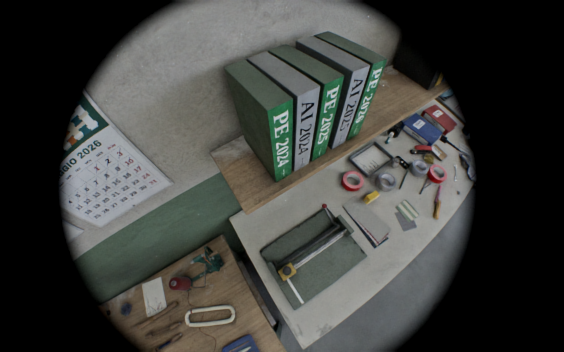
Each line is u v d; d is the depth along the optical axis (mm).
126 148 437
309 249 903
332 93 360
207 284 1033
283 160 454
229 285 1020
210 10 318
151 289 1040
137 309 985
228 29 366
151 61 335
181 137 514
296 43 436
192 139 540
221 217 1009
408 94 657
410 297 1444
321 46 405
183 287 955
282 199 1070
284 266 809
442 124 1163
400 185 1029
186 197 723
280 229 987
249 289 1001
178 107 444
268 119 323
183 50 353
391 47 678
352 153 1175
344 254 873
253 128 441
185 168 609
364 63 355
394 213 958
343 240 905
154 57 332
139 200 589
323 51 391
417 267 1557
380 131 588
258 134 428
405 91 668
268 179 533
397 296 1469
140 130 431
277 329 1203
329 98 367
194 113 482
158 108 418
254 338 878
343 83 380
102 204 511
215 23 343
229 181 544
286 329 1461
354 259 856
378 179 1022
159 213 704
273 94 326
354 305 776
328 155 551
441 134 1121
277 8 377
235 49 410
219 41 377
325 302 798
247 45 416
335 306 785
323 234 895
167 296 1015
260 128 390
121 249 731
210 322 916
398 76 721
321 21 455
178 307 982
